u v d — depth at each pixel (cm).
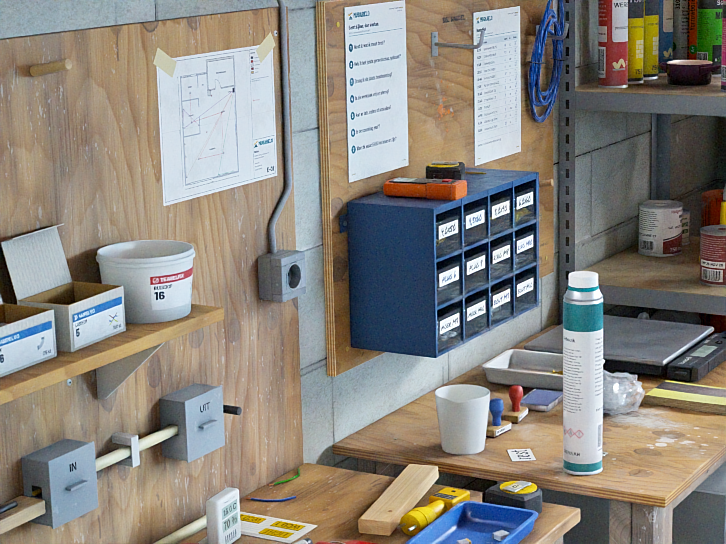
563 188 367.7
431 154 312.2
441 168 296.5
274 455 274.1
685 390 311.3
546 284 367.9
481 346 342.1
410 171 305.7
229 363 260.4
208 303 254.1
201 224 250.7
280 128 267.1
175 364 248.1
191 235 248.8
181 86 243.3
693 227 449.3
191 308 231.1
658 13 379.4
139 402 241.3
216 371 257.5
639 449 283.9
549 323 371.2
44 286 216.9
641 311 420.8
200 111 247.9
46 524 220.1
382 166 296.2
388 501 255.9
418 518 246.4
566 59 352.9
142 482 243.6
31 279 214.9
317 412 288.1
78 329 210.3
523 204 309.2
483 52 326.8
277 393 273.2
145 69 235.8
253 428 267.9
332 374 289.2
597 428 270.9
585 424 269.9
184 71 243.6
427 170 298.4
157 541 243.9
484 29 326.3
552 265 365.3
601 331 268.2
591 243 388.2
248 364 265.1
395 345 287.4
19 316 209.3
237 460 264.7
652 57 379.9
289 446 277.8
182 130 244.5
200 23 246.1
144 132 236.8
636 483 267.3
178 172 244.5
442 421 283.4
